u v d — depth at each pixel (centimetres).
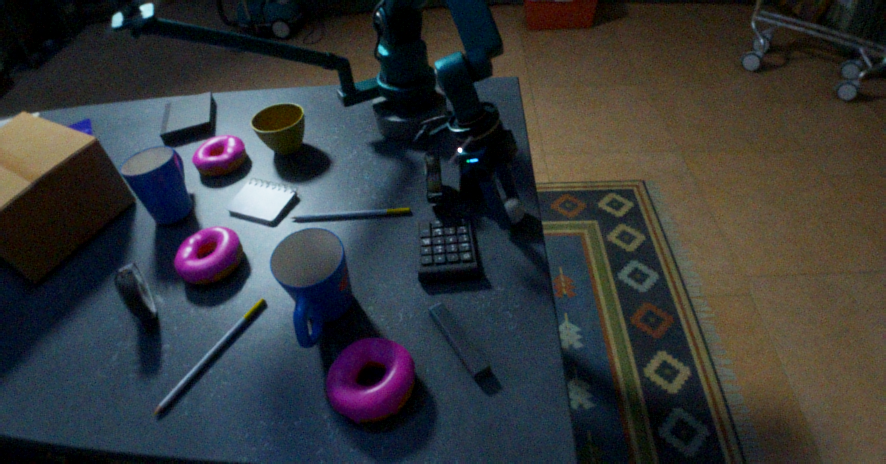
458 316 63.2
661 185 193.8
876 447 114.0
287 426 54.1
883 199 179.4
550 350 58.7
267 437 53.3
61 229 73.7
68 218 74.4
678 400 130.3
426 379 57.2
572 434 51.4
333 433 53.3
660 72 258.8
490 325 61.9
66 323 66.4
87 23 401.5
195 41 69.2
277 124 93.6
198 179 88.5
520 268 68.2
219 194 84.8
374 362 56.7
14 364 61.7
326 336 62.4
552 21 300.8
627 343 144.3
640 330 147.1
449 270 66.2
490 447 51.1
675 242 171.7
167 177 74.4
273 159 91.1
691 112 229.7
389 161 88.1
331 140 94.2
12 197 65.6
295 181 85.8
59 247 74.2
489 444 51.3
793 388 129.4
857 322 141.8
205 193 85.4
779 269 159.5
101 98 289.7
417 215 77.4
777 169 196.3
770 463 115.9
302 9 333.6
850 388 127.0
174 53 327.5
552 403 54.0
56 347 63.5
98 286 71.2
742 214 179.2
